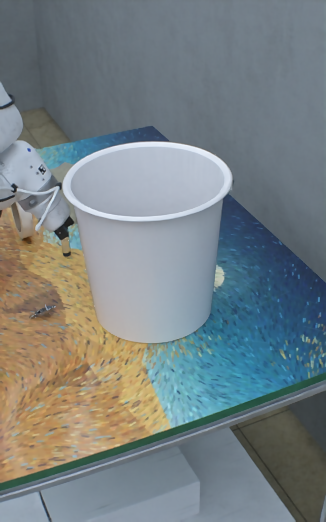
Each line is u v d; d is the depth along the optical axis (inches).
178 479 62.27
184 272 44.50
